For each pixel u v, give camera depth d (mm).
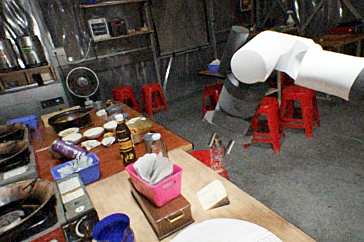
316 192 2018
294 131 2963
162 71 4645
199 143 3048
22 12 3514
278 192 2071
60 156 1461
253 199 882
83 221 810
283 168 2349
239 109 554
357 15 3860
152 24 4327
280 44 525
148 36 4186
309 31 4885
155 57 4432
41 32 3594
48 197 840
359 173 2159
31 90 3135
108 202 995
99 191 1073
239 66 487
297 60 518
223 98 569
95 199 1028
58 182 1009
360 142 2570
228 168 2474
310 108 2733
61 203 888
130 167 911
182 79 4868
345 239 1631
